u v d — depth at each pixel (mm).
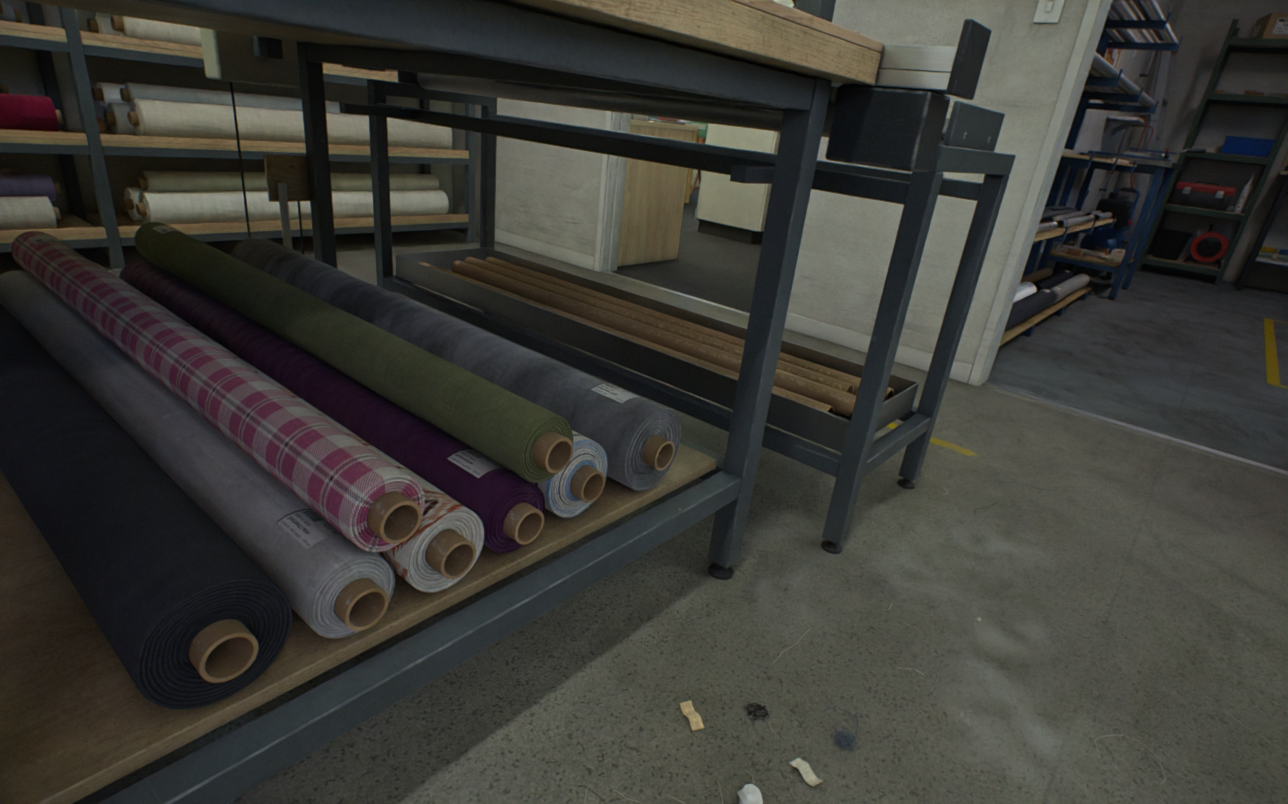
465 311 2032
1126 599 1387
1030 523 1633
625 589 1244
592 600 1206
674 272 3823
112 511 682
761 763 935
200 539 658
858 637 1193
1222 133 5779
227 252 3152
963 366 2555
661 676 1060
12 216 2447
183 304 1412
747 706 1015
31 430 817
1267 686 1192
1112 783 968
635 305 2069
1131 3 3050
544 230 3816
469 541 794
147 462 793
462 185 4175
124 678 657
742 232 5048
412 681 744
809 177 1026
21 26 2291
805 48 820
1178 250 5908
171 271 1521
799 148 994
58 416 838
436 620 1119
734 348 1790
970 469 1874
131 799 570
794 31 791
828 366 1777
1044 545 1547
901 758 967
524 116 3701
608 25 653
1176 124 5952
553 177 3673
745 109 1439
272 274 1645
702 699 1027
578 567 922
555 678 1033
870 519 1568
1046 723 1058
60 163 2827
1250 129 5666
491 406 896
